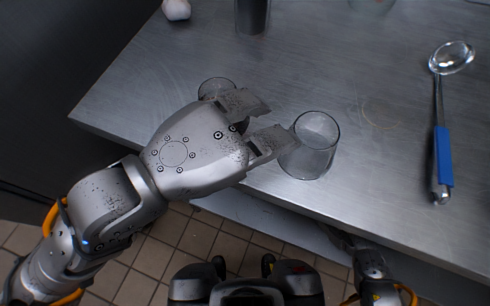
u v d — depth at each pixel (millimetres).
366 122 417
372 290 362
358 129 412
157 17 534
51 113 503
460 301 864
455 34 508
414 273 902
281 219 988
